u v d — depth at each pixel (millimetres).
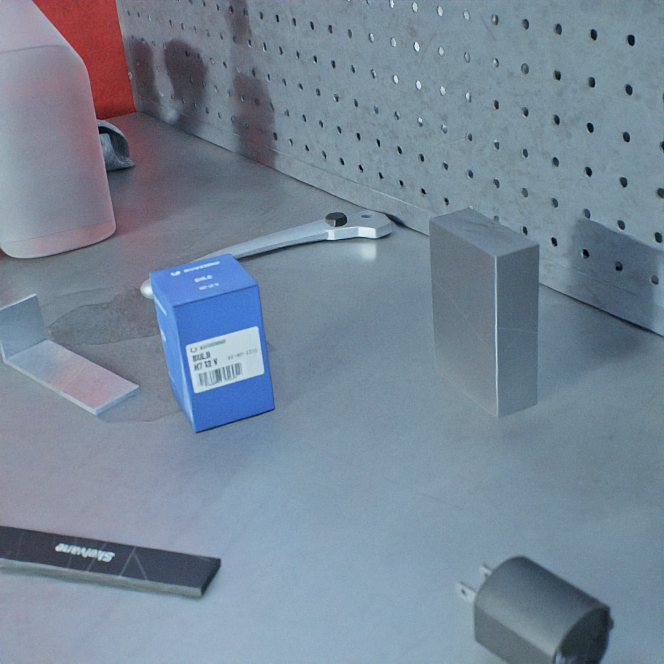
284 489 460
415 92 664
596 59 524
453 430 490
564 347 553
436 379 535
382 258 683
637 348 545
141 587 407
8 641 388
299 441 494
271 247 701
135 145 981
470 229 484
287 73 796
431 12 623
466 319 495
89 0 1031
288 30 773
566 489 441
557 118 594
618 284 565
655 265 537
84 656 378
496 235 474
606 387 512
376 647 368
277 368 561
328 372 552
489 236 474
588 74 532
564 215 584
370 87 706
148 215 800
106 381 557
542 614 329
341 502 447
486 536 418
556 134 567
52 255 742
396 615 382
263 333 499
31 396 557
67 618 397
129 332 617
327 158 788
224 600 398
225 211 793
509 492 443
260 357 504
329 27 726
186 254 721
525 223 615
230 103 898
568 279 599
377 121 712
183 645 378
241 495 459
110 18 1050
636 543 406
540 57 557
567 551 405
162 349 593
